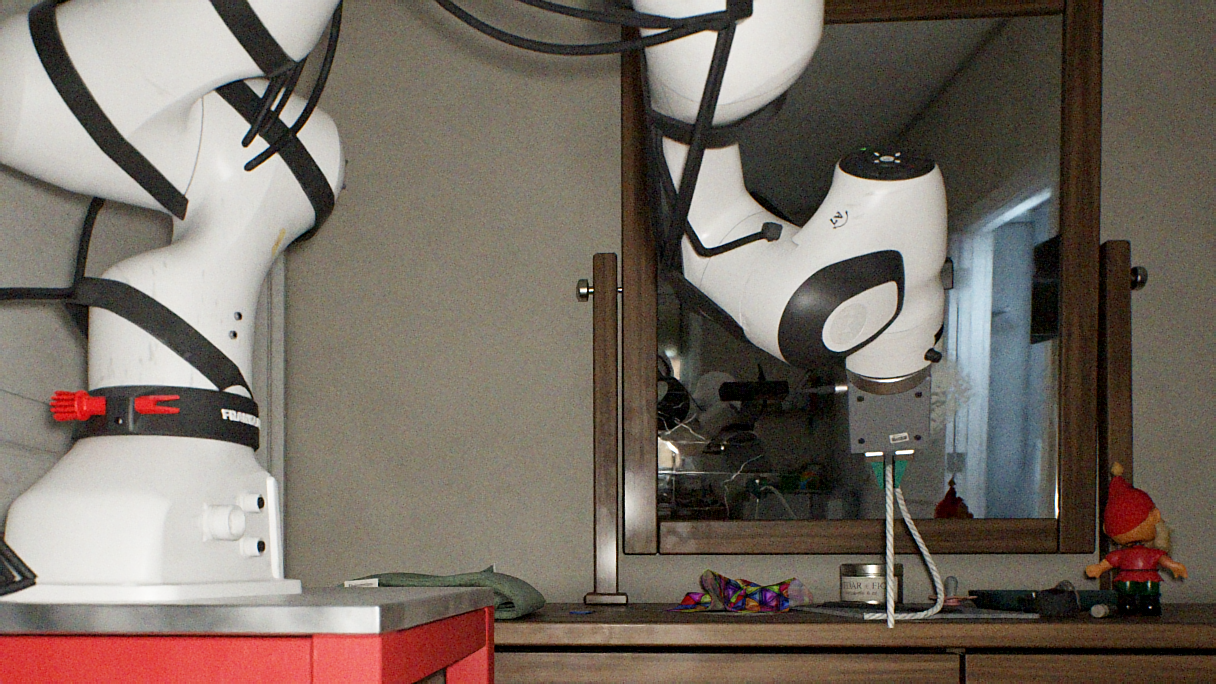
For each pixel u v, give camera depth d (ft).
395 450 5.006
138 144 2.177
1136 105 4.767
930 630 3.190
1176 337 4.738
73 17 2.067
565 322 4.953
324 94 5.059
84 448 2.138
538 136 4.975
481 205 4.992
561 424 4.947
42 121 2.093
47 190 3.262
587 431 4.937
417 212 5.015
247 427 2.333
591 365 4.940
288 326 5.055
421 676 2.010
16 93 2.061
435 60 5.019
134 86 2.074
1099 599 3.880
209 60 2.044
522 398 4.963
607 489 4.657
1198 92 4.747
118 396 2.142
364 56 5.046
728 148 2.510
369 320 5.025
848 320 2.479
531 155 4.977
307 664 1.698
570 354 4.949
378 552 5.006
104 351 2.233
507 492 4.962
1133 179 4.763
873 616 3.302
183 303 2.227
